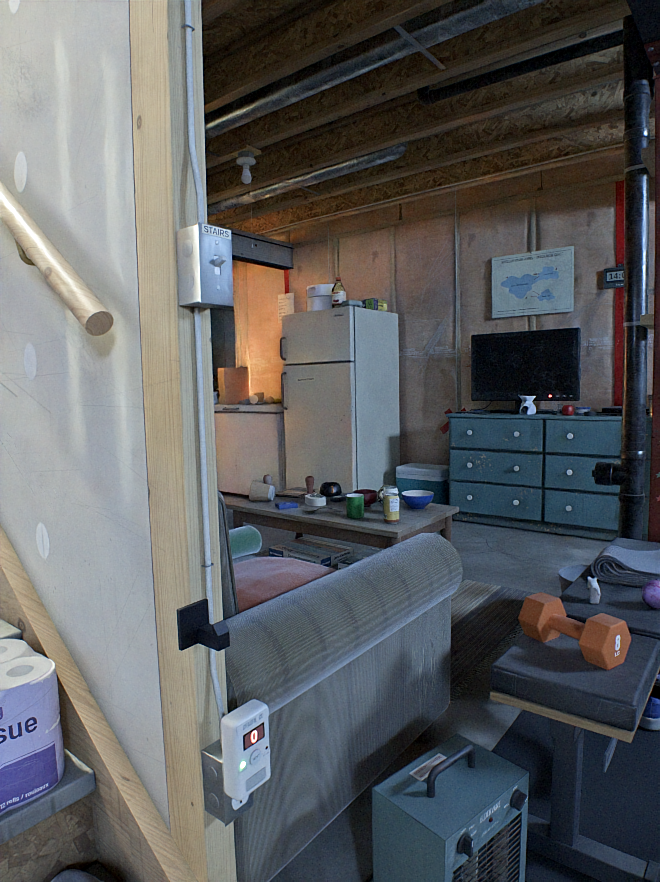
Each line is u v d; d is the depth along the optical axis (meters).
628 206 2.188
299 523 2.600
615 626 1.126
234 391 5.525
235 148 3.336
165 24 0.745
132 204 0.821
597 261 3.929
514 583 2.914
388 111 3.264
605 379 3.956
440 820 0.945
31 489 1.102
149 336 0.821
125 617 0.928
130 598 0.913
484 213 4.406
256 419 5.105
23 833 0.895
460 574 1.592
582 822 1.297
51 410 1.023
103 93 0.845
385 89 2.691
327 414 4.536
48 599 1.099
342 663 1.184
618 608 1.435
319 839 1.281
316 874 1.184
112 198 0.851
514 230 4.269
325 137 3.554
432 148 3.636
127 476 0.887
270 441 5.021
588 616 1.392
